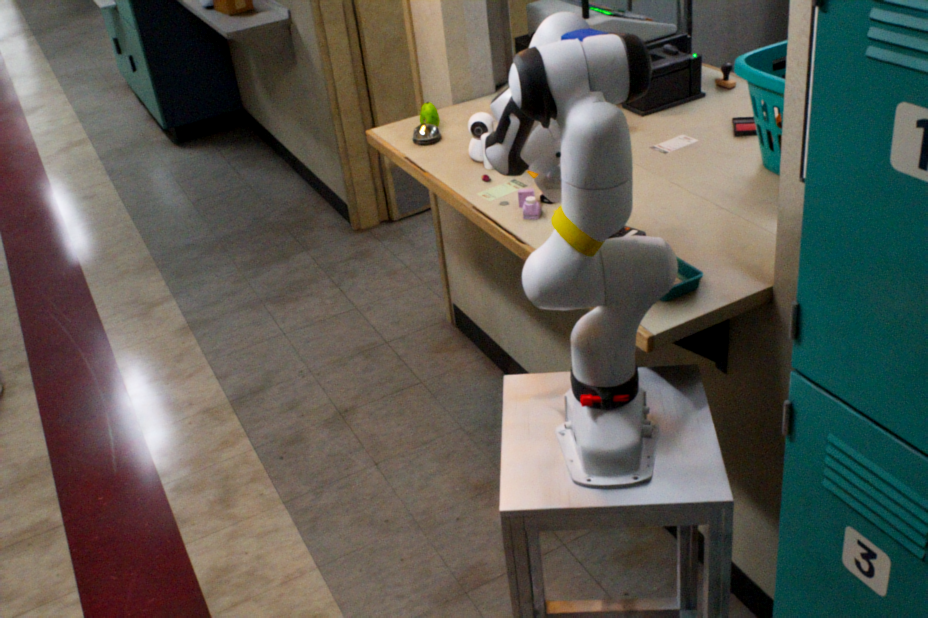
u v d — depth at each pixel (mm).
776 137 2251
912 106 906
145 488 3034
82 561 2787
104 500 3008
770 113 2229
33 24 8896
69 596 2675
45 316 4074
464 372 3369
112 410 3422
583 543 2620
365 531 2757
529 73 1432
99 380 3600
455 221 3300
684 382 1874
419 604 2505
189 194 5022
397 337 3612
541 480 1684
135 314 3998
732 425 2181
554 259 1549
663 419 1787
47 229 4851
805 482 1243
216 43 5566
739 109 2697
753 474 2168
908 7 874
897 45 898
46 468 3181
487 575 2562
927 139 903
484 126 2536
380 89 4149
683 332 1836
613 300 1577
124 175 5363
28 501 3047
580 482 1657
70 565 2779
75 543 2856
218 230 4603
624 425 1654
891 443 1078
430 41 3001
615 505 1612
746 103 2729
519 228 2235
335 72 4059
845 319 1080
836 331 1099
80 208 5033
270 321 3821
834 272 1071
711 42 5113
